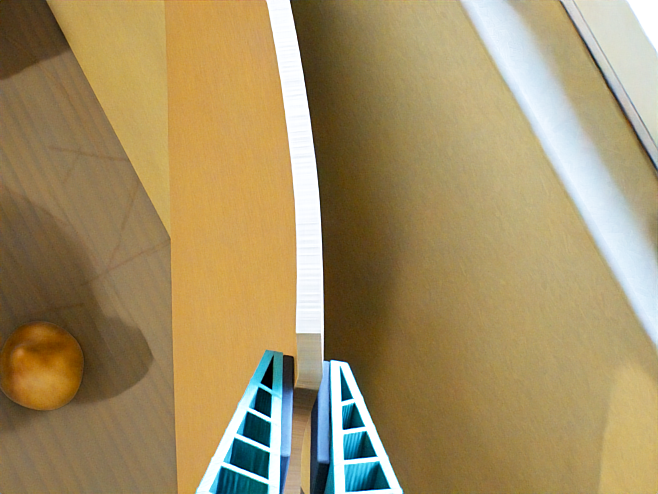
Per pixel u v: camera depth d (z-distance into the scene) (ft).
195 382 1.701
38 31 2.457
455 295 1.455
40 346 2.257
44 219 2.396
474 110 1.244
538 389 1.377
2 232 2.383
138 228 2.416
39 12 2.463
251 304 1.299
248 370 1.327
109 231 2.408
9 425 2.325
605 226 1.162
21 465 2.315
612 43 1.161
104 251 2.400
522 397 1.419
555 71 1.182
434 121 1.324
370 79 1.409
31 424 2.330
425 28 1.259
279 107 1.051
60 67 2.450
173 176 1.815
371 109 1.439
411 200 1.449
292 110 0.998
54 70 2.448
